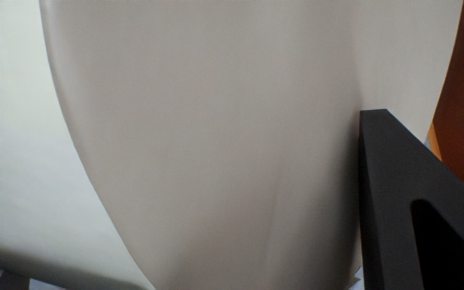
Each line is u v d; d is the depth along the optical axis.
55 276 0.119
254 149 0.122
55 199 0.098
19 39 0.084
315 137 0.139
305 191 0.139
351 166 0.155
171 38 0.100
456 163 1.337
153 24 0.097
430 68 0.182
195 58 0.105
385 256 0.134
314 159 0.140
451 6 0.190
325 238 0.147
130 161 0.097
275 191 0.130
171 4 0.099
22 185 0.099
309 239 0.142
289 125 0.130
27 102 0.088
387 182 0.141
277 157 0.128
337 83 0.143
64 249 0.107
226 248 0.119
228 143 0.116
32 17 0.082
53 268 0.115
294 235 0.137
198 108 0.107
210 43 0.107
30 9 0.082
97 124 0.091
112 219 0.097
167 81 0.101
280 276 0.135
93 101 0.090
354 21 0.145
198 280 0.114
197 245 0.113
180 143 0.105
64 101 0.087
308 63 0.132
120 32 0.092
